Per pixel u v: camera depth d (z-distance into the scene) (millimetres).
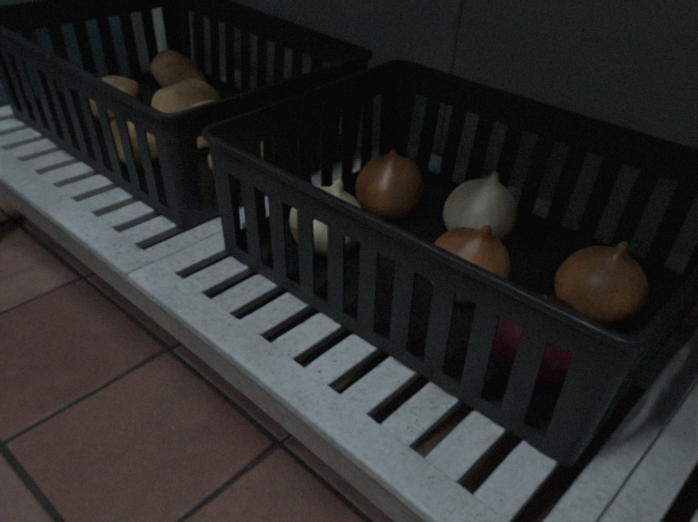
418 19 824
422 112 879
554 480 681
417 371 509
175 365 786
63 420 713
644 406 499
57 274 918
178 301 571
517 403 448
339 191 598
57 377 762
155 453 683
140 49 1243
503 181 694
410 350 529
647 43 654
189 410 731
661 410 497
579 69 710
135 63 945
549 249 660
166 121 578
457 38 799
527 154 795
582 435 422
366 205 676
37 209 695
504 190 632
